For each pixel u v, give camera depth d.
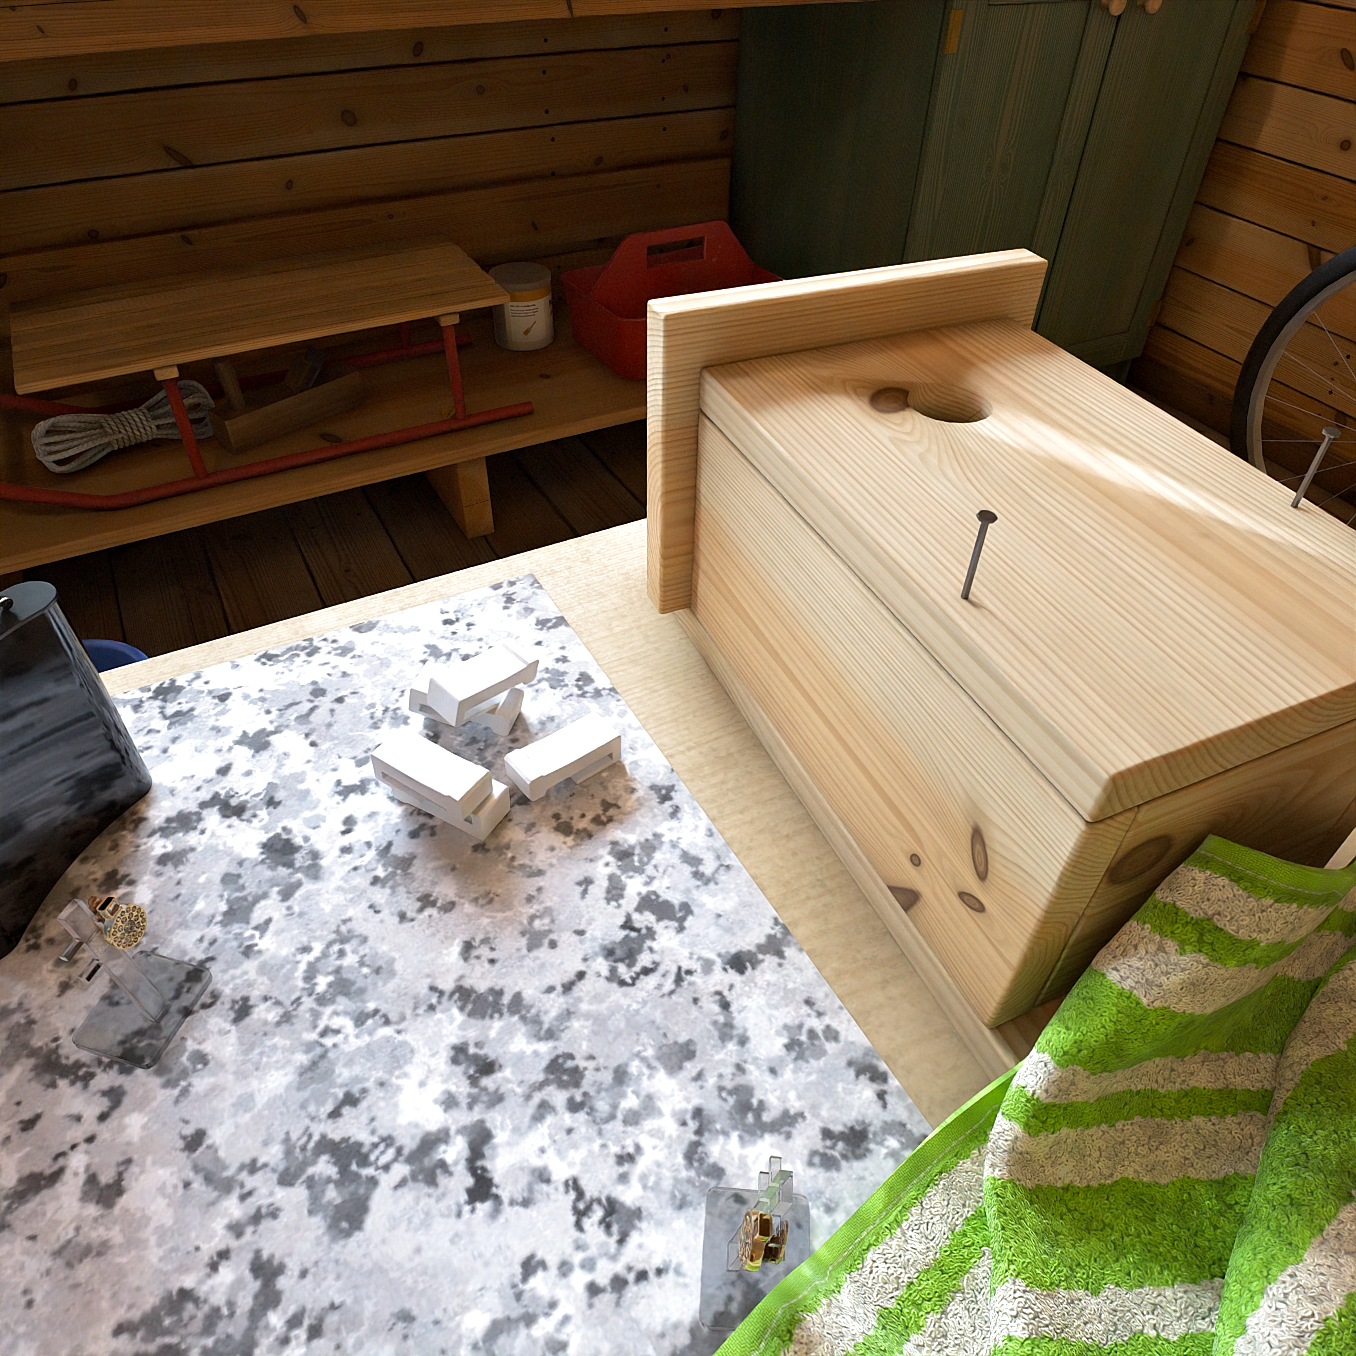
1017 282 0.412
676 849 0.376
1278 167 1.765
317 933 0.344
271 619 1.500
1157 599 0.274
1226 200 1.871
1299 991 0.320
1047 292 1.840
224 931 0.343
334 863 0.366
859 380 0.370
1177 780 0.239
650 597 0.458
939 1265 0.267
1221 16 1.637
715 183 1.968
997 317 0.420
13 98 1.402
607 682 0.444
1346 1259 0.238
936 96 1.466
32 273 1.498
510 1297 0.262
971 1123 0.289
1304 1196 0.253
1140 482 0.321
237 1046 0.312
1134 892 0.278
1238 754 0.245
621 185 1.876
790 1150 0.293
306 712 0.425
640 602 0.489
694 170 1.929
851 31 1.574
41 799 0.342
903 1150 0.294
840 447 0.332
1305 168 1.726
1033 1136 0.272
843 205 1.730
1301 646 0.260
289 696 0.432
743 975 0.336
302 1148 0.289
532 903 0.356
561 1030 0.320
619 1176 0.286
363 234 1.703
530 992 0.330
